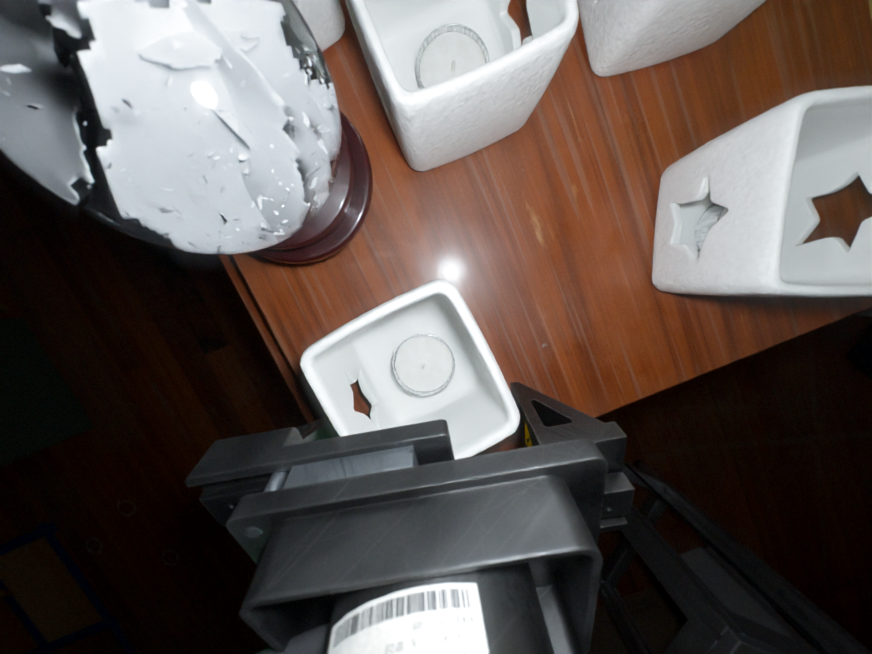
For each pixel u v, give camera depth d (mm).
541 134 179
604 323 196
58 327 949
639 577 1078
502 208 186
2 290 932
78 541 1058
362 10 108
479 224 187
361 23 110
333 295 193
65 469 1019
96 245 913
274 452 101
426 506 79
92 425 991
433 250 189
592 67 171
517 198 185
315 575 69
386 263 190
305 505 81
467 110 128
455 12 165
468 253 189
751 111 178
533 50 110
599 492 86
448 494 81
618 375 201
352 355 181
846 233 188
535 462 81
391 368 195
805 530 1050
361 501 81
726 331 196
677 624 965
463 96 118
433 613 62
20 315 944
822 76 175
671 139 180
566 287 192
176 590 1086
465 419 163
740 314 195
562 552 65
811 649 424
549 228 187
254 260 190
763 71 175
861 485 1025
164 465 1017
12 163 880
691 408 986
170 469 1019
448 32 156
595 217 186
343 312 195
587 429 118
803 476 1020
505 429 132
